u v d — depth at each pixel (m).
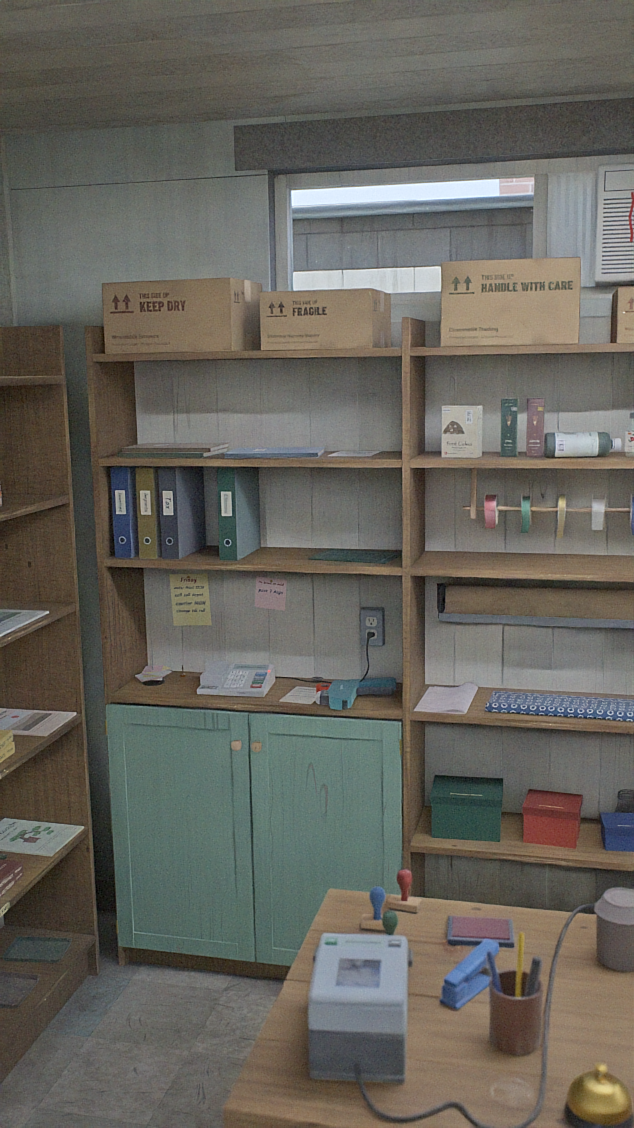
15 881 2.936
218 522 3.134
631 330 2.763
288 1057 1.514
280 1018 1.605
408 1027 1.578
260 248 3.258
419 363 3.057
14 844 3.170
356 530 3.308
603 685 3.216
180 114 3.129
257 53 2.533
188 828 3.278
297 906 3.239
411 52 2.545
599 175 2.950
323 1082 1.460
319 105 3.049
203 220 3.284
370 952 1.543
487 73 2.741
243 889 3.265
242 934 3.294
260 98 2.958
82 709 3.231
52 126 3.256
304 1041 1.549
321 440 3.283
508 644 3.261
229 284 2.976
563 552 3.174
